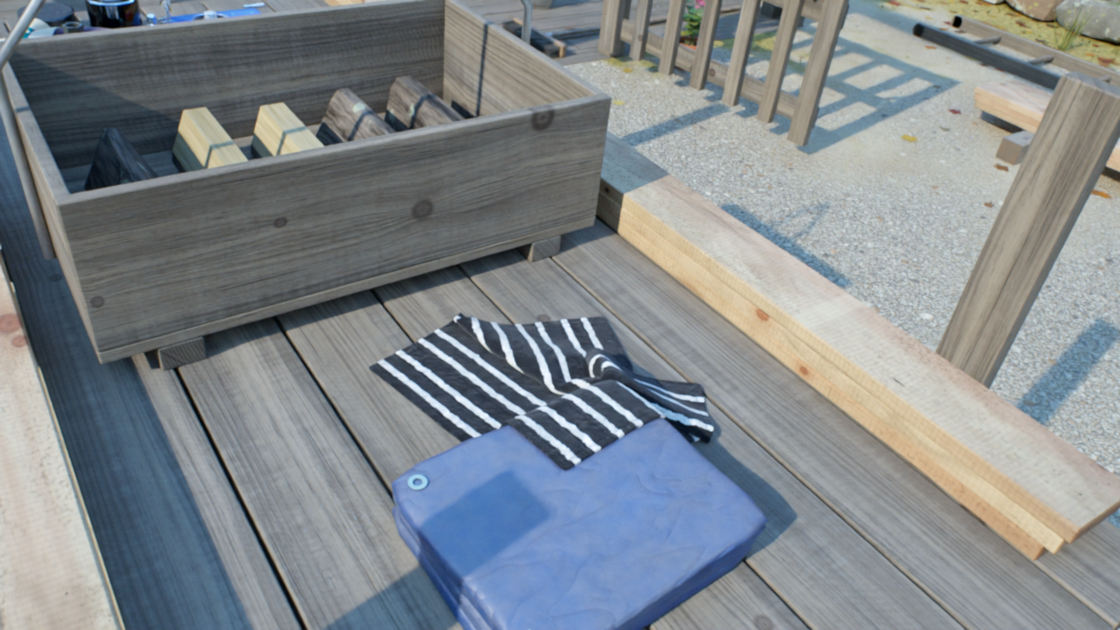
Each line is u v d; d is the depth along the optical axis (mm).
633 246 1576
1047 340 2538
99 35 1400
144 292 1111
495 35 1595
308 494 1045
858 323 1298
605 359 1199
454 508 961
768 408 1249
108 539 968
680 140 3397
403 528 991
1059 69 4526
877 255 2835
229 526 998
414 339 1301
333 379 1211
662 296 1448
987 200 3230
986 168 3457
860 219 3019
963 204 3186
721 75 3542
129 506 1007
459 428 1152
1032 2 5149
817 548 1053
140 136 1522
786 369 1324
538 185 1403
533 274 1465
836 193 3161
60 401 1129
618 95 3698
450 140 1256
